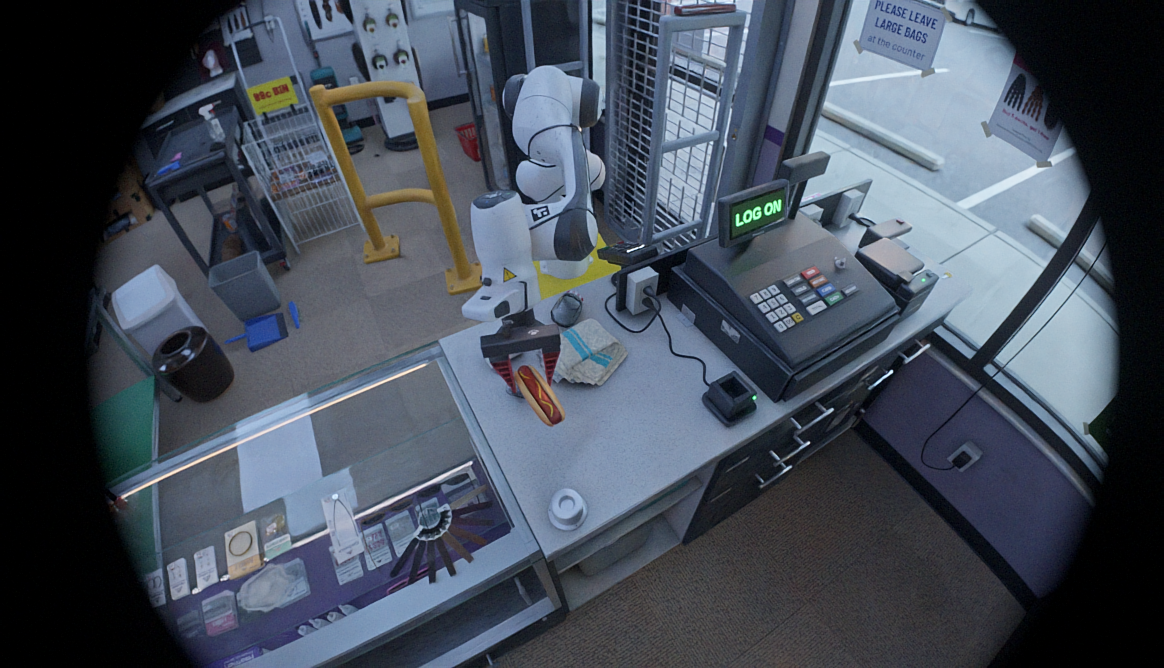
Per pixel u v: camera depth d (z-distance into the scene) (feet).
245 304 7.862
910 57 4.060
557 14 6.913
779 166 5.950
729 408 3.073
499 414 3.234
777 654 4.682
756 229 3.425
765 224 3.450
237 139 8.174
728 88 4.991
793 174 3.359
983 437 4.743
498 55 6.921
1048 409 4.172
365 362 7.438
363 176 11.740
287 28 10.895
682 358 3.584
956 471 5.225
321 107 6.920
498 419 3.207
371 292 8.599
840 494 5.926
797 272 3.428
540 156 2.690
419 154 12.517
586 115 3.041
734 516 5.755
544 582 3.205
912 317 3.908
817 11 4.441
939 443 5.322
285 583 2.429
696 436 3.119
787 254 3.513
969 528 5.284
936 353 4.927
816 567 5.304
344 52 12.192
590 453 3.031
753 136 5.898
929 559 5.291
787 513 5.770
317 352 7.583
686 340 3.712
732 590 5.157
